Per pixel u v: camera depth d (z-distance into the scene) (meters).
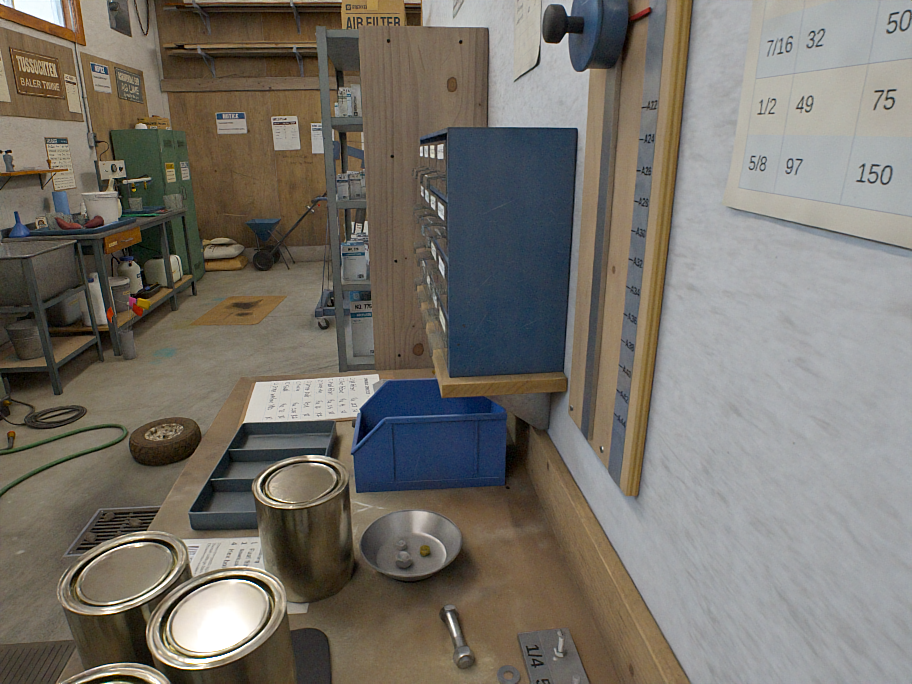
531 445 0.856
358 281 2.379
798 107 0.295
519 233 0.678
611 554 0.579
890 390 0.249
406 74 1.152
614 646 0.544
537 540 0.737
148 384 3.495
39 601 1.766
